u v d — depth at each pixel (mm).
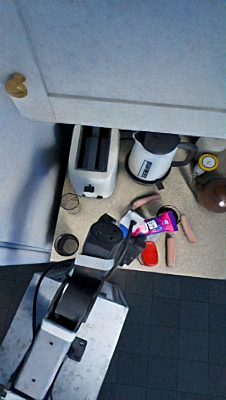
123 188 929
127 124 461
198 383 1531
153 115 424
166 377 1540
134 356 1572
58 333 370
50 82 381
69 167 748
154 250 705
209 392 1518
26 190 683
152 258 698
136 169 860
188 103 394
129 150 973
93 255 377
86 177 739
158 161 759
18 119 575
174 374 1545
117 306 873
